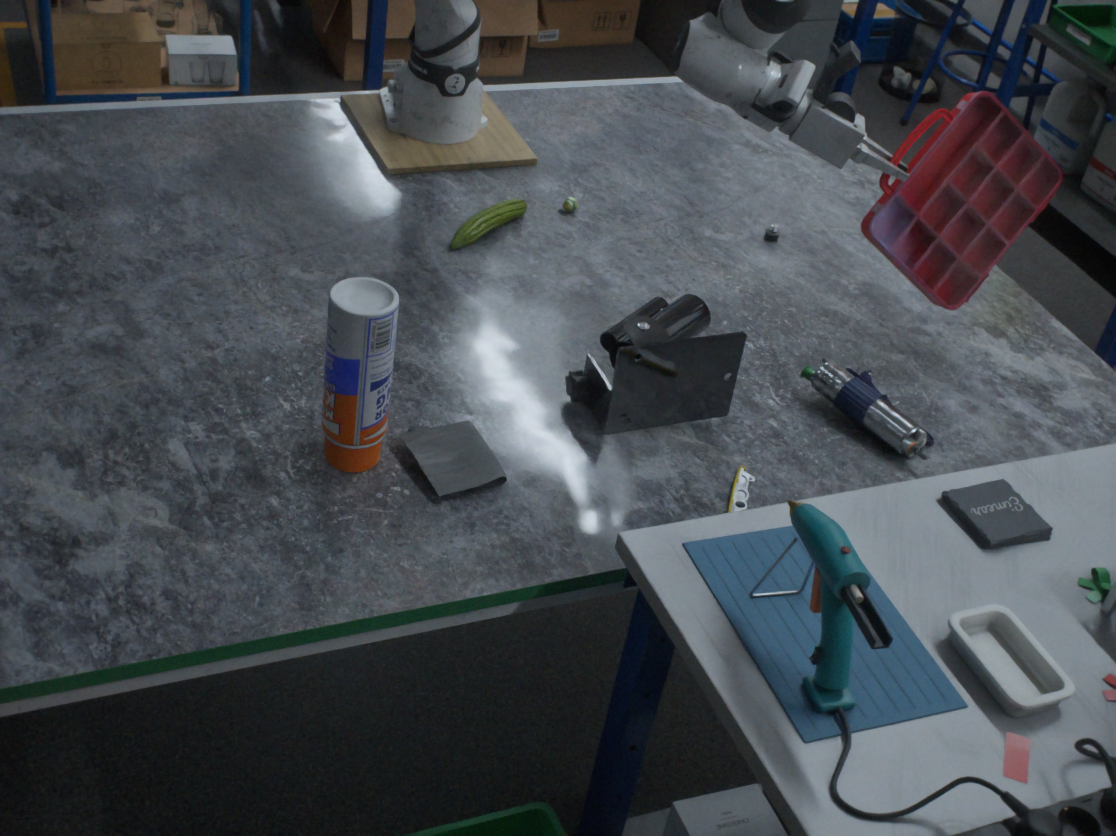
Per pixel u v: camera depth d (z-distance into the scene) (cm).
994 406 216.7
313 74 441.3
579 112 275.4
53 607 158.6
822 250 246.7
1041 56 449.1
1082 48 406.1
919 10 494.9
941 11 493.5
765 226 250.5
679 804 191.9
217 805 230.0
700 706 261.4
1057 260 416.3
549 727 252.4
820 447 202.2
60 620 157.2
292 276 216.8
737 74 199.5
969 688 155.5
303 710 247.5
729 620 158.2
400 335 208.8
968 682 156.2
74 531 168.2
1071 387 224.0
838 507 176.7
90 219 221.1
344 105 262.4
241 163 241.3
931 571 169.8
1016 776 146.5
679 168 263.0
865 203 262.8
